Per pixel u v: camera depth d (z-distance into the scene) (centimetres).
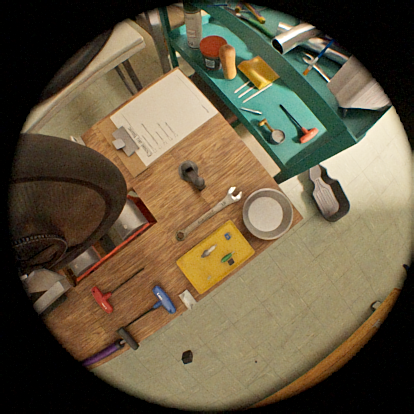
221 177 53.6
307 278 112.1
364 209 115.5
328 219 107.4
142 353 107.9
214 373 107.2
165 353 108.1
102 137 54.3
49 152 14.9
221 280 51.4
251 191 53.3
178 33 68.7
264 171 53.8
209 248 51.8
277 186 53.5
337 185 110.9
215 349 108.5
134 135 54.0
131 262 51.6
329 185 116.3
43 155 14.4
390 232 114.5
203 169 53.7
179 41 70.0
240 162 53.9
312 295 111.3
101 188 27.0
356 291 111.5
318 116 35.9
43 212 21.3
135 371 106.7
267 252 113.2
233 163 53.9
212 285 50.2
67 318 50.1
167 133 54.1
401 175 117.6
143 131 54.1
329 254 113.3
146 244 52.0
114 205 34.9
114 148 53.7
